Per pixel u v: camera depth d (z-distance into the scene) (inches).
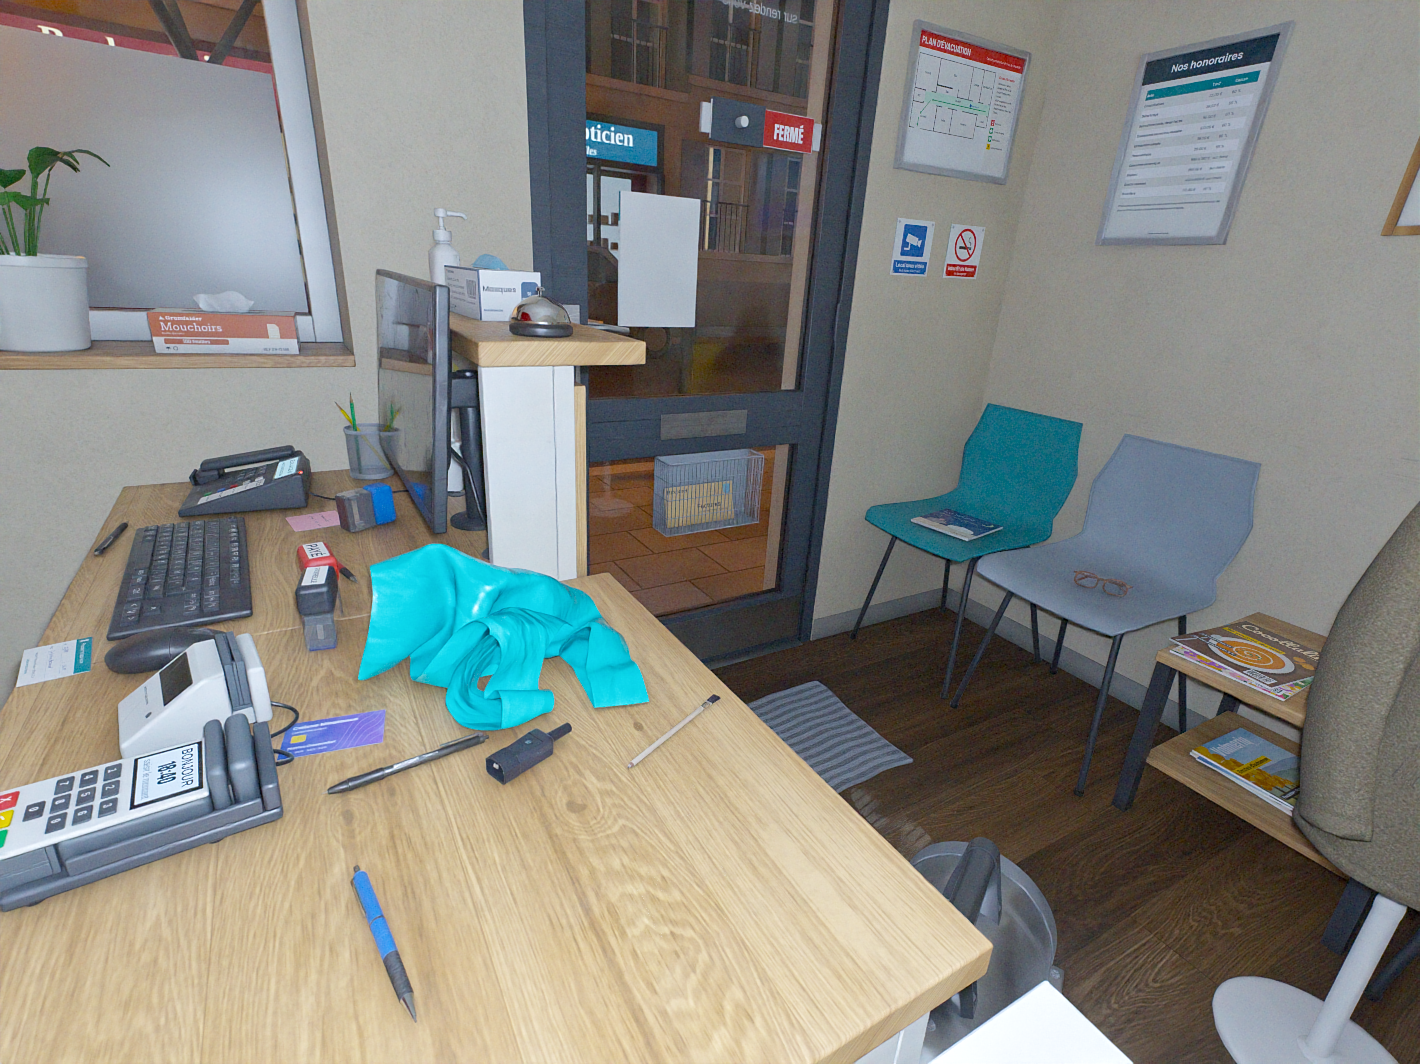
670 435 73.14
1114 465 78.57
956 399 93.26
